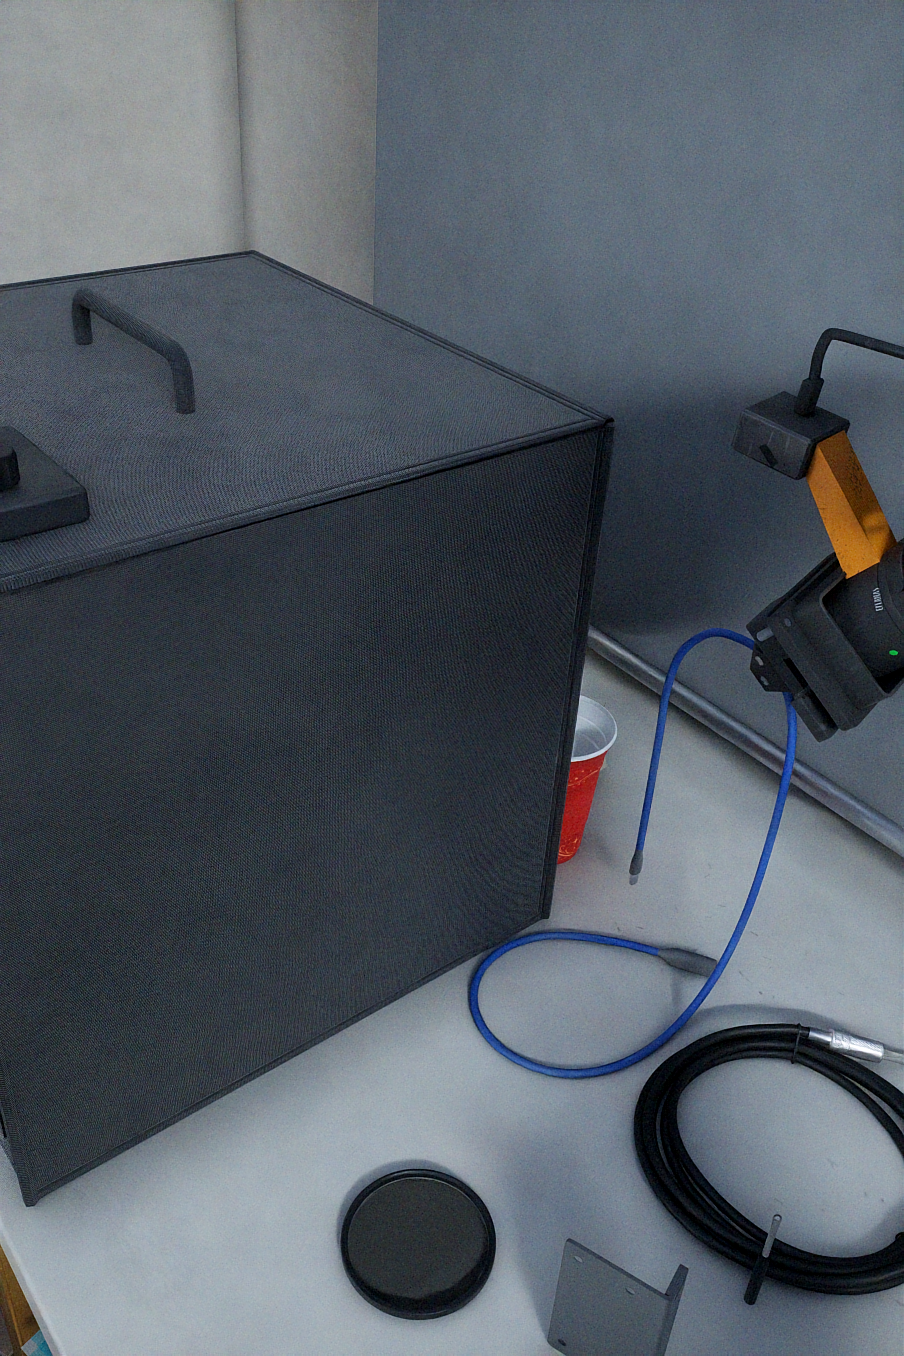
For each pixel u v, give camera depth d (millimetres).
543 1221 643
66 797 524
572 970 791
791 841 909
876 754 843
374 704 619
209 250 1600
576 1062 730
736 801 946
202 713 550
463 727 674
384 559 575
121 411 604
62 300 747
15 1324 1125
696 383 872
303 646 569
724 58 772
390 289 1139
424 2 981
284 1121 685
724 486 880
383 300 1153
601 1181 664
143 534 497
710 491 893
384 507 560
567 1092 711
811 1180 671
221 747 567
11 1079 580
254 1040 689
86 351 673
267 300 768
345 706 606
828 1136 695
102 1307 593
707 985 756
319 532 543
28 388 623
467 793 705
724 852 895
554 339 978
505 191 972
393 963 739
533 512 626
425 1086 710
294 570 544
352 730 618
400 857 694
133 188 1501
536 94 913
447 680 646
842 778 874
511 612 653
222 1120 684
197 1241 624
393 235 1110
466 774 696
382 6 1025
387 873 693
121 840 555
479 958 796
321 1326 591
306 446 580
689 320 860
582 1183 662
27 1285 602
